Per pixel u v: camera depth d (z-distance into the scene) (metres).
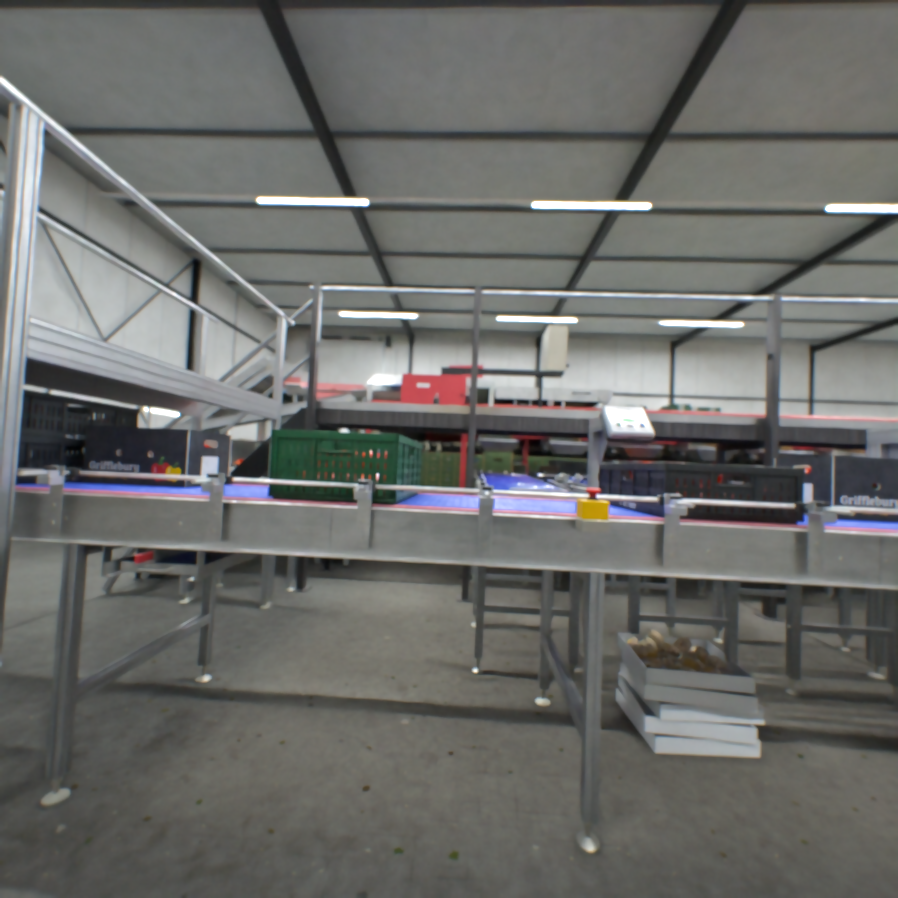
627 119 6.143
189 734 1.577
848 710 1.954
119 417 1.872
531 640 2.577
